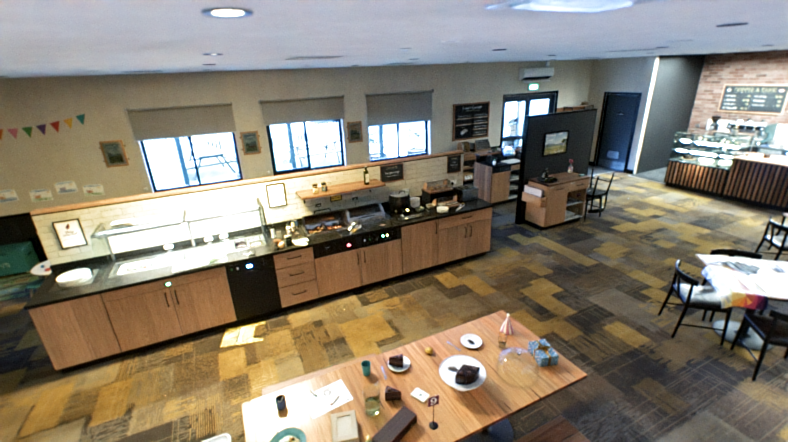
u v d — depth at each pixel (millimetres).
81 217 4175
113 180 6623
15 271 6060
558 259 5866
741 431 3035
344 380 2740
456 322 4495
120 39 1474
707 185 8319
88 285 3874
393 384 2686
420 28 1526
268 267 4487
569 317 4500
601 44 3280
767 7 1331
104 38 1422
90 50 1875
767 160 7449
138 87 6367
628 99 9998
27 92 5793
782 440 2951
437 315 4639
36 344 4418
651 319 4405
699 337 4086
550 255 6001
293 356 4057
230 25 1223
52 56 2137
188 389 3679
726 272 3923
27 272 6137
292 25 1283
